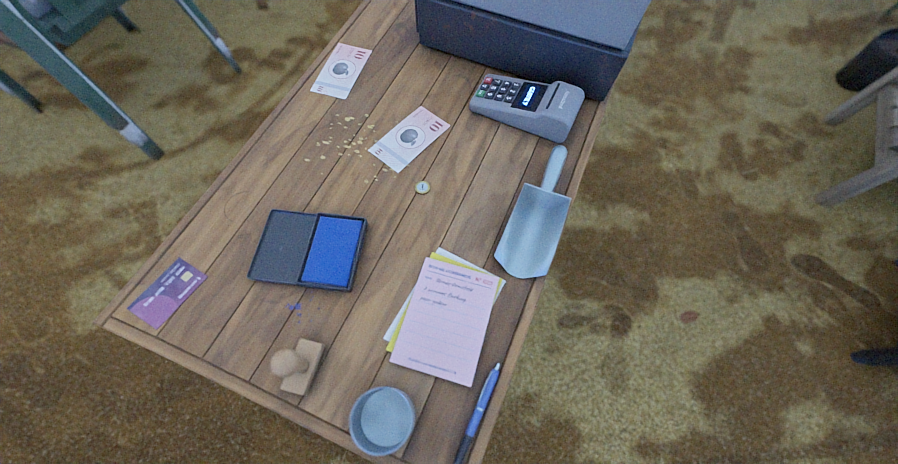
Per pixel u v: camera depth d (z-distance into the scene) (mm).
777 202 1420
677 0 1885
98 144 1492
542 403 1127
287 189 543
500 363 448
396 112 603
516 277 492
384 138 580
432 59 653
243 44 1732
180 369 1156
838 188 1353
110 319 465
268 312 470
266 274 486
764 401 1139
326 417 422
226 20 1793
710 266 1312
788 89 1648
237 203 532
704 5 1869
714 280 1292
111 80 1626
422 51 661
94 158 1465
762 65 1706
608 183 1448
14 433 1091
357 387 436
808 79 1670
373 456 407
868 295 1278
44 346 1183
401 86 626
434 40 635
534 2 520
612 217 1387
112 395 1127
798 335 1220
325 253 487
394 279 489
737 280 1293
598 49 533
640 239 1352
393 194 541
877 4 1853
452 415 424
